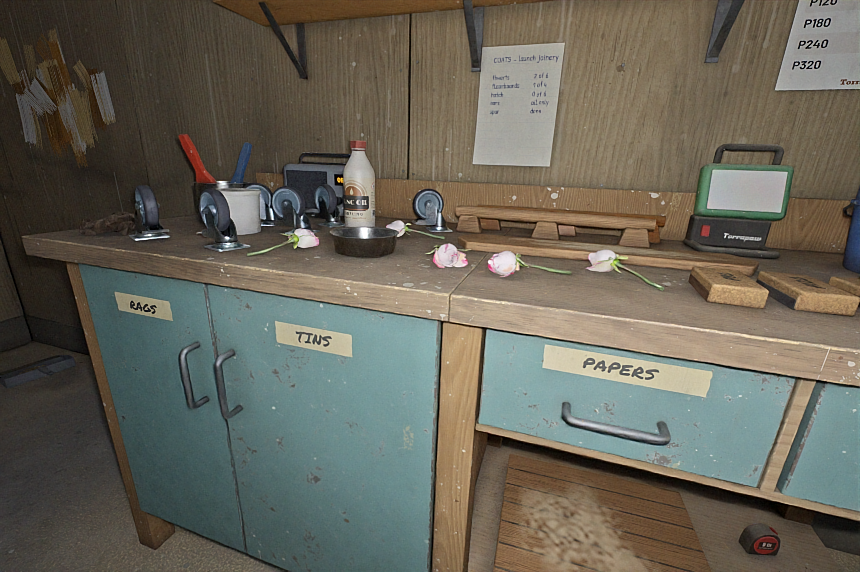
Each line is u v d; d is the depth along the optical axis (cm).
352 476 69.4
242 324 67.6
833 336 41.0
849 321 45.6
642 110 94.3
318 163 117.0
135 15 133.0
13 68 158.8
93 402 163.8
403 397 60.8
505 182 109.3
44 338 208.4
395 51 109.0
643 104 93.9
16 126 168.3
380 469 66.7
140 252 66.9
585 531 91.0
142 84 140.3
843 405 43.0
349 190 88.4
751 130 88.7
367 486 68.9
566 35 95.0
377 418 63.7
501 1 94.8
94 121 152.6
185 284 69.3
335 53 114.6
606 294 52.5
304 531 78.3
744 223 85.2
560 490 102.5
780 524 100.2
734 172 81.9
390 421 63.0
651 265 68.7
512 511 95.7
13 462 130.6
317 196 104.0
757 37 84.0
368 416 64.2
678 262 67.3
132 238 77.2
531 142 102.9
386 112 114.6
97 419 153.4
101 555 101.3
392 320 57.5
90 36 141.8
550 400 54.2
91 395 168.6
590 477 107.2
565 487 103.5
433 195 97.9
